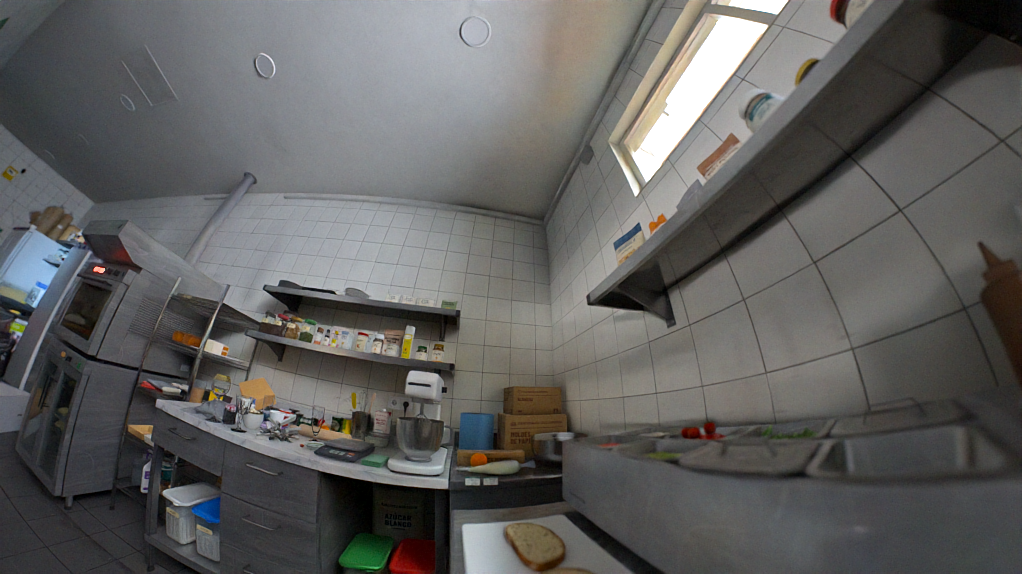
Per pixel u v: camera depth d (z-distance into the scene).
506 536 0.331
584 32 0.823
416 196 2.015
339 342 1.145
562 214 1.889
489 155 1.661
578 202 1.582
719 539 0.139
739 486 0.148
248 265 1.300
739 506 0.138
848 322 0.205
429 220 1.991
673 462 0.281
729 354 0.476
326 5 0.511
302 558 0.374
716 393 0.491
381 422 1.140
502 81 1.128
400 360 1.174
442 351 1.317
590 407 1.123
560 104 1.266
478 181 1.901
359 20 0.649
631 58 0.868
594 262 1.294
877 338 0.150
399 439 0.742
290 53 0.665
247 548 0.297
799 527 0.076
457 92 1.179
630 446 0.422
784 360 0.329
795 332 0.313
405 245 1.817
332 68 0.854
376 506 0.865
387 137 1.420
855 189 0.177
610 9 0.683
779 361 0.340
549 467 0.893
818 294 0.269
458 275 1.829
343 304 1.341
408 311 1.425
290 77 0.798
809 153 0.209
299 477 0.518
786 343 0.330
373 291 1.578
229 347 1.019
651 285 0.710
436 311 1.352
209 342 0.746
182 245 1.063
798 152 0.217
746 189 0.323
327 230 1.667
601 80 1.082
